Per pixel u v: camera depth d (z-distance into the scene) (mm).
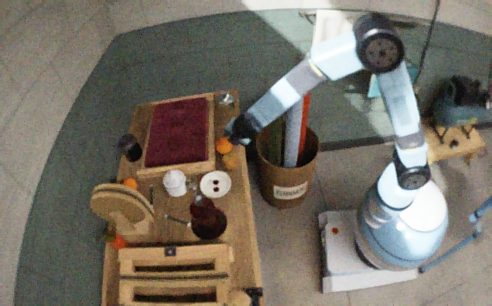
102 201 757
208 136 1183
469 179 1789
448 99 1510
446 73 1565
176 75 1441
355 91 1672
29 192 515
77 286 629
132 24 1145
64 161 715
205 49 1338
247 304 484
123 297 671
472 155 1796
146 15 1124
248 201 979
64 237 640
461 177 1816
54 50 650
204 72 1453
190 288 769
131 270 738
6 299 310
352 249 1372
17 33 445
